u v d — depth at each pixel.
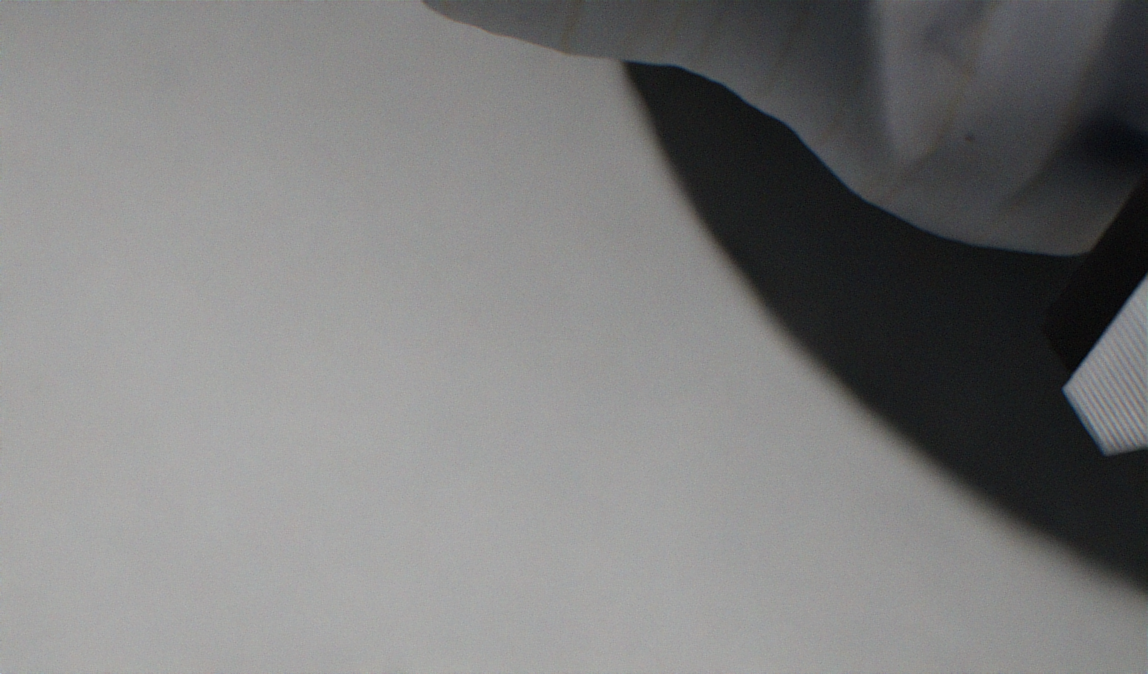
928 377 0.078
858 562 0.079
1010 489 0.078
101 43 0.079
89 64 0.079
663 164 0.078
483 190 0.079
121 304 0.080
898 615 0.079
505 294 0.079
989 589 0.079
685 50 0.058
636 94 0.078
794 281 0.078
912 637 0.079
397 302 0.079
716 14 0.055
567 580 0.080
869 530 0.079
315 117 0.079
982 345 0.078
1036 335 0.078
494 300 0.079
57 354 0.080
